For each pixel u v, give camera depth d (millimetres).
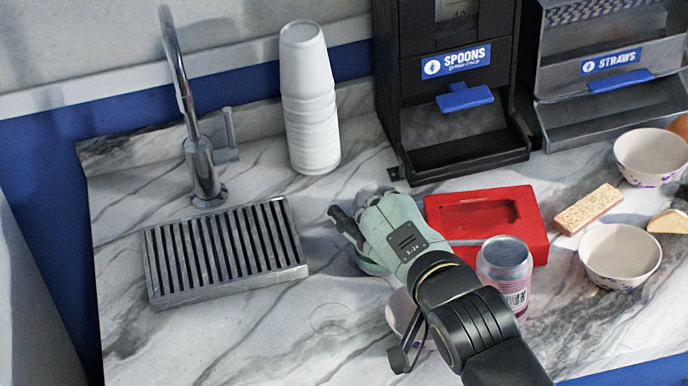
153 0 1313
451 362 891
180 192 1430
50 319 1595
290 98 1328
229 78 1428
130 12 1319
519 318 1150
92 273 1654
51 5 1288
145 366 1205
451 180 1376
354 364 1168
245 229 1322
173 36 1084
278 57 1407
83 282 1665
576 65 1359
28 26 1303
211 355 1204
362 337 1195
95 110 1419
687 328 1147
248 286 1266
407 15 1251
